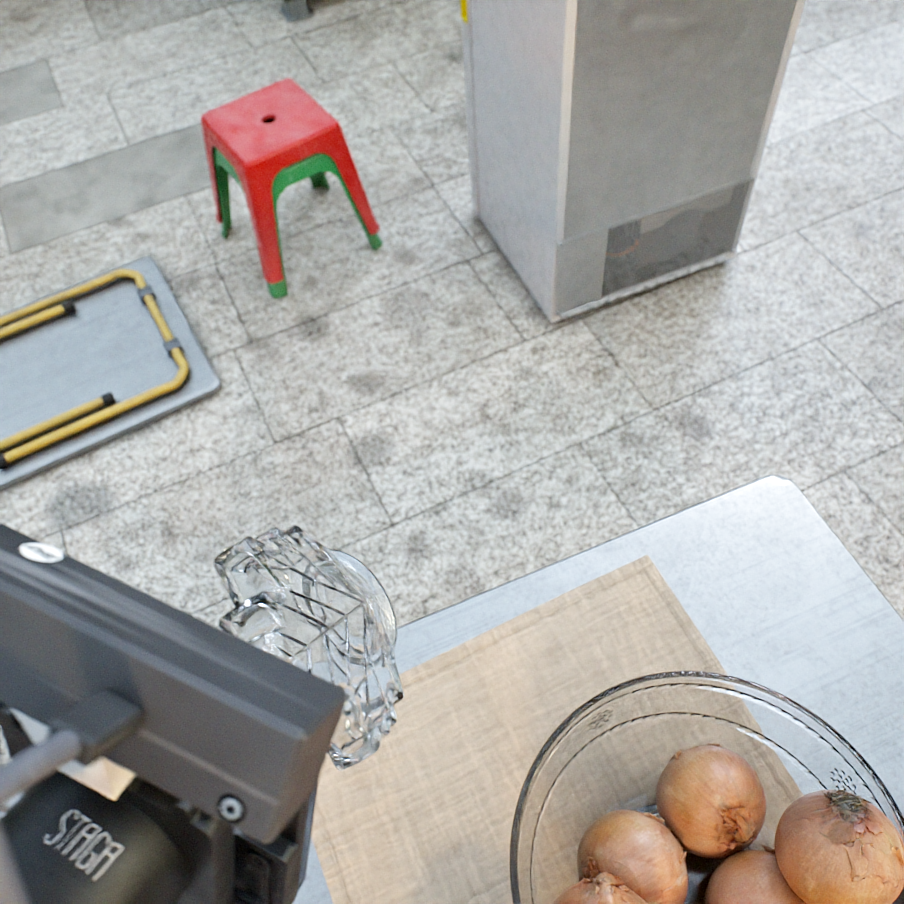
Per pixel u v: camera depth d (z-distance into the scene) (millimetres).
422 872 641
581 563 779
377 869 644
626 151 1634
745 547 778
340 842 656
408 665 734
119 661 196
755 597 750
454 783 675
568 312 1936
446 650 740
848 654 716
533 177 1731
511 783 673
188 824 238
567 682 716
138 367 1937
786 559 769
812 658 716
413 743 695
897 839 518
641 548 784
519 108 1671
